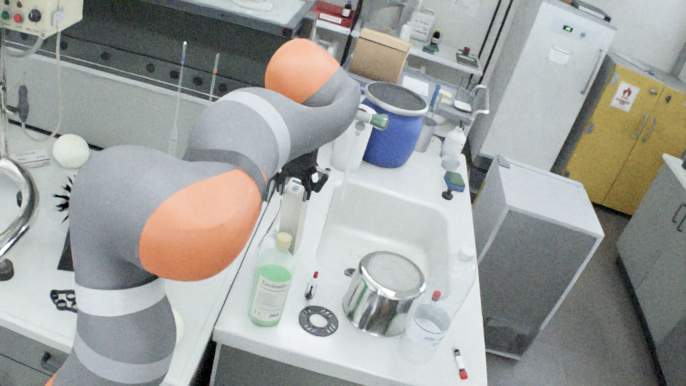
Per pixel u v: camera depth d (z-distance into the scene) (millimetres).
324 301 1473
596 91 4004
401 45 2943
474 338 1490
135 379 666
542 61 3816
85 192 619
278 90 906
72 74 1636
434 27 4448
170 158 641
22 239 1353
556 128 4064
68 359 699
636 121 3933
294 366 1380
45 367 1187
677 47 4140
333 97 900
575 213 2353
